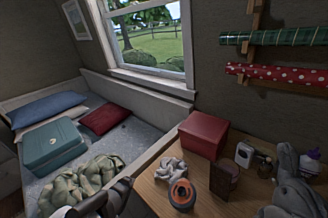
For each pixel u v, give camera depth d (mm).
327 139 535
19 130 1328
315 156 445
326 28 357
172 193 463
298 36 388
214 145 568
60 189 694
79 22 1531
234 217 460
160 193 553
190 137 638
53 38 1812
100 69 1770
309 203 293
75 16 1528
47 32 1759
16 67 1656
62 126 1178
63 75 1992
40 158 914
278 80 469
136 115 1474
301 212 292
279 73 457
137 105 1345
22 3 1564
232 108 750
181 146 729
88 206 304
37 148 985
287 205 315
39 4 1653
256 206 477
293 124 587
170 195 459
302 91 506
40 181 941
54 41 1827
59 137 1058
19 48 1633
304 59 474
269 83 564
